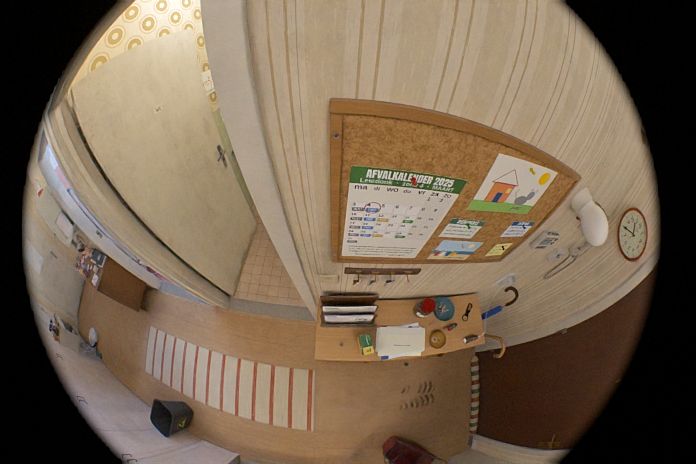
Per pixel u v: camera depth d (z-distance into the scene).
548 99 0.139
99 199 0.376
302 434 0.984
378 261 0.554
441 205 0.358
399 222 0.409
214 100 1.203
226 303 1.564
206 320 1.494
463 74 0.165
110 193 0.441
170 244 0.864
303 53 0.166
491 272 0.696
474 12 0.087
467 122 0.208
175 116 0.721
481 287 0.874
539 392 0.478
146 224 0.691
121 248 1.135
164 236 0.812
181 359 1.207
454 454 0.727
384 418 1.089
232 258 1.625
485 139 0.228
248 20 0.118
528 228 0.403
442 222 0.404
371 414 1.118
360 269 0.624
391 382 1.286
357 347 0.791
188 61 0.622
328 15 0.126
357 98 0.216
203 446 0.625
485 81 0.163
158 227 0.762
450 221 0.397
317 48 0.161
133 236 0.614
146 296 1.501
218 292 1.463
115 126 0.351
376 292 0.858
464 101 0.197
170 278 1.014
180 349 1.265
